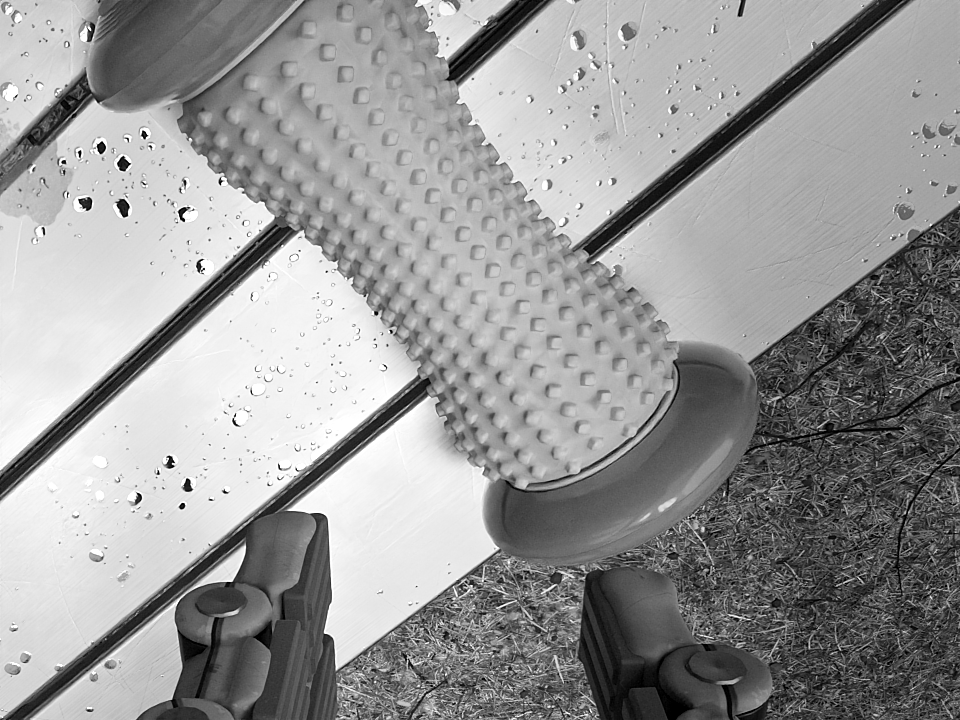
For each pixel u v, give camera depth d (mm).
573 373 351
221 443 441
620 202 401
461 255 340
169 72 306
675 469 354
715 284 415
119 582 468
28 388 430
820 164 396
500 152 394
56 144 391
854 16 376
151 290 414
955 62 382
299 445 442
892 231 407
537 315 348
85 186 397
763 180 399
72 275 411
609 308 353
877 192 401
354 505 453
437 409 385
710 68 382
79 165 394
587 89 385
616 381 352
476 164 336
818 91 386
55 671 487
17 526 456
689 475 353
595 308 351
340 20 306
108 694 493
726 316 420
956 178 399
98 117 387
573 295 350
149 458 443
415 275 345
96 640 480
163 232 405
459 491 451
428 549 462
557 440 361
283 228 412
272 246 409
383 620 477
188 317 424
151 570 466
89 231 404
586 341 350
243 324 420
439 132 328
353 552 463
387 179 328
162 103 324
